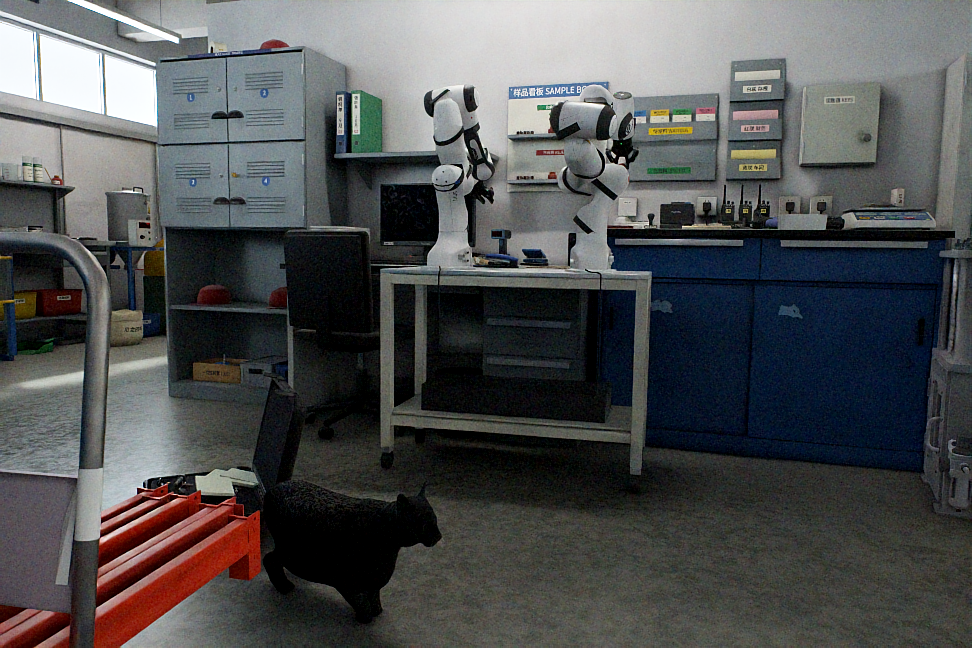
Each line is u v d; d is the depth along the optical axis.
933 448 2.337
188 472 2.620
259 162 3.600
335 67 3.769
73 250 0.822
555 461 2.821
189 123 3.704
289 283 3.105
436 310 3.791
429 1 3.703
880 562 1.939
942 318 2.567
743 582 1.810
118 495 2.370
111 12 5.467
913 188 3.124
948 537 2.118
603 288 2.423
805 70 3.208
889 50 3.103
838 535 2.121
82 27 6.350
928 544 2.064
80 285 6.450
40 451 2.856
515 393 2.609
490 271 2.513
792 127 3.246
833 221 2.910
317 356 3.582
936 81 3.061
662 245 2.943
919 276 2.673
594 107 2.254
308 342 3.496
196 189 3.728
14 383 4.221
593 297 3.251
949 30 3.030
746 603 1.702
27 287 5.954
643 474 2.673
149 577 1.009
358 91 3.588
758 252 2.834
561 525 2.167
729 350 2.942
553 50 3.536
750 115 3.279
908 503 2.403
